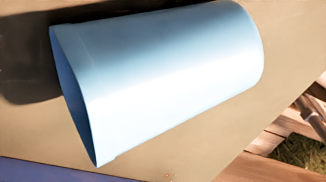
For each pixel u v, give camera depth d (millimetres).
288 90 375
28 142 314
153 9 277
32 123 304
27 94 287
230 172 655
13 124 299
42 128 310
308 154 3102
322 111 983
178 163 390
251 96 364
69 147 331
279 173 757
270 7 309
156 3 275
